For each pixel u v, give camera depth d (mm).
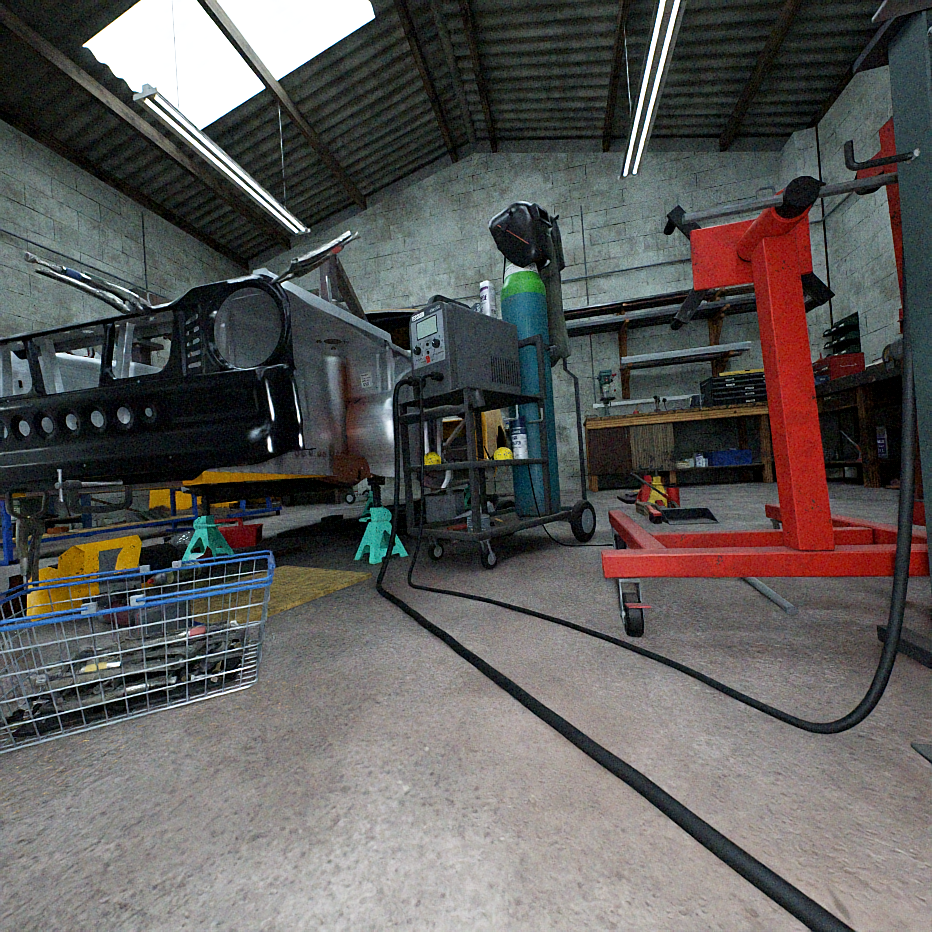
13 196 3869
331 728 616
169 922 356
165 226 5394
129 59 3829
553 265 2127
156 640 811
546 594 1178
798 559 796
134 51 3794
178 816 470
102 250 4609
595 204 5507
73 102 4012
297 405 979
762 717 573
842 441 4518
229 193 5428
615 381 5462
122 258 4819
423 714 636
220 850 423
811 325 4605
